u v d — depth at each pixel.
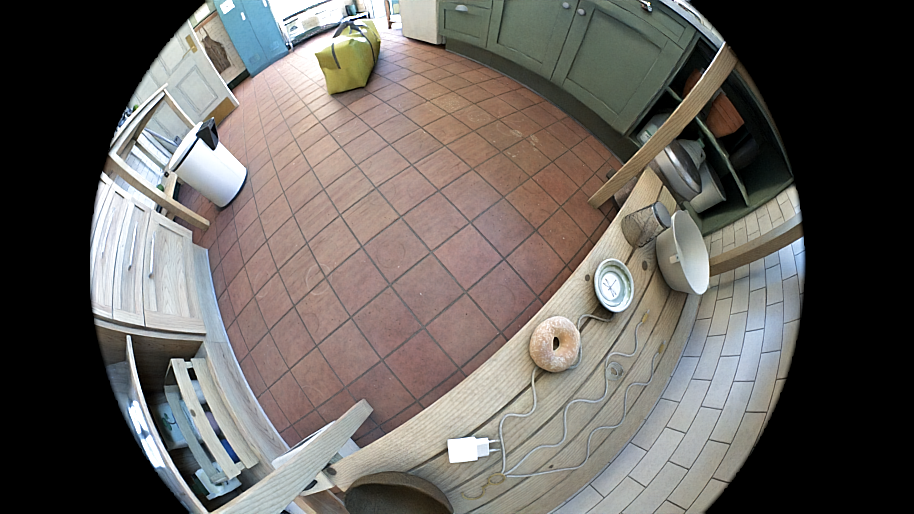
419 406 0.530
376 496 0.208
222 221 0.677
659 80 0.304
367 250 0.645
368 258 0.639
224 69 0.858
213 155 0.475
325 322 0.585
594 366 0.286
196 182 0.455
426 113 0.815
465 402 0.275
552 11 0.382
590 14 0.282
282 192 0.707
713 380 0.174
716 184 0.369
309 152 0.761
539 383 0.281
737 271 0.239
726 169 0.372
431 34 0.946
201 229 0.671
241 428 0.319
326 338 0.574
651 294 0.318
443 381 0.553
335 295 0.608
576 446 0.246
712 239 0.441
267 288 0.605
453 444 0.239
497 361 0.291
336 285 0.615
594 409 0.264
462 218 0.677
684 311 0.306
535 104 0.869
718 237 0.401
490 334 0.588
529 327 0.304
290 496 0.113
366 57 0.788
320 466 0.212
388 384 0.545
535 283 0.627
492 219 0.678
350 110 0.837
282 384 0.521
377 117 0.811
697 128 0.433
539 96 0.894
